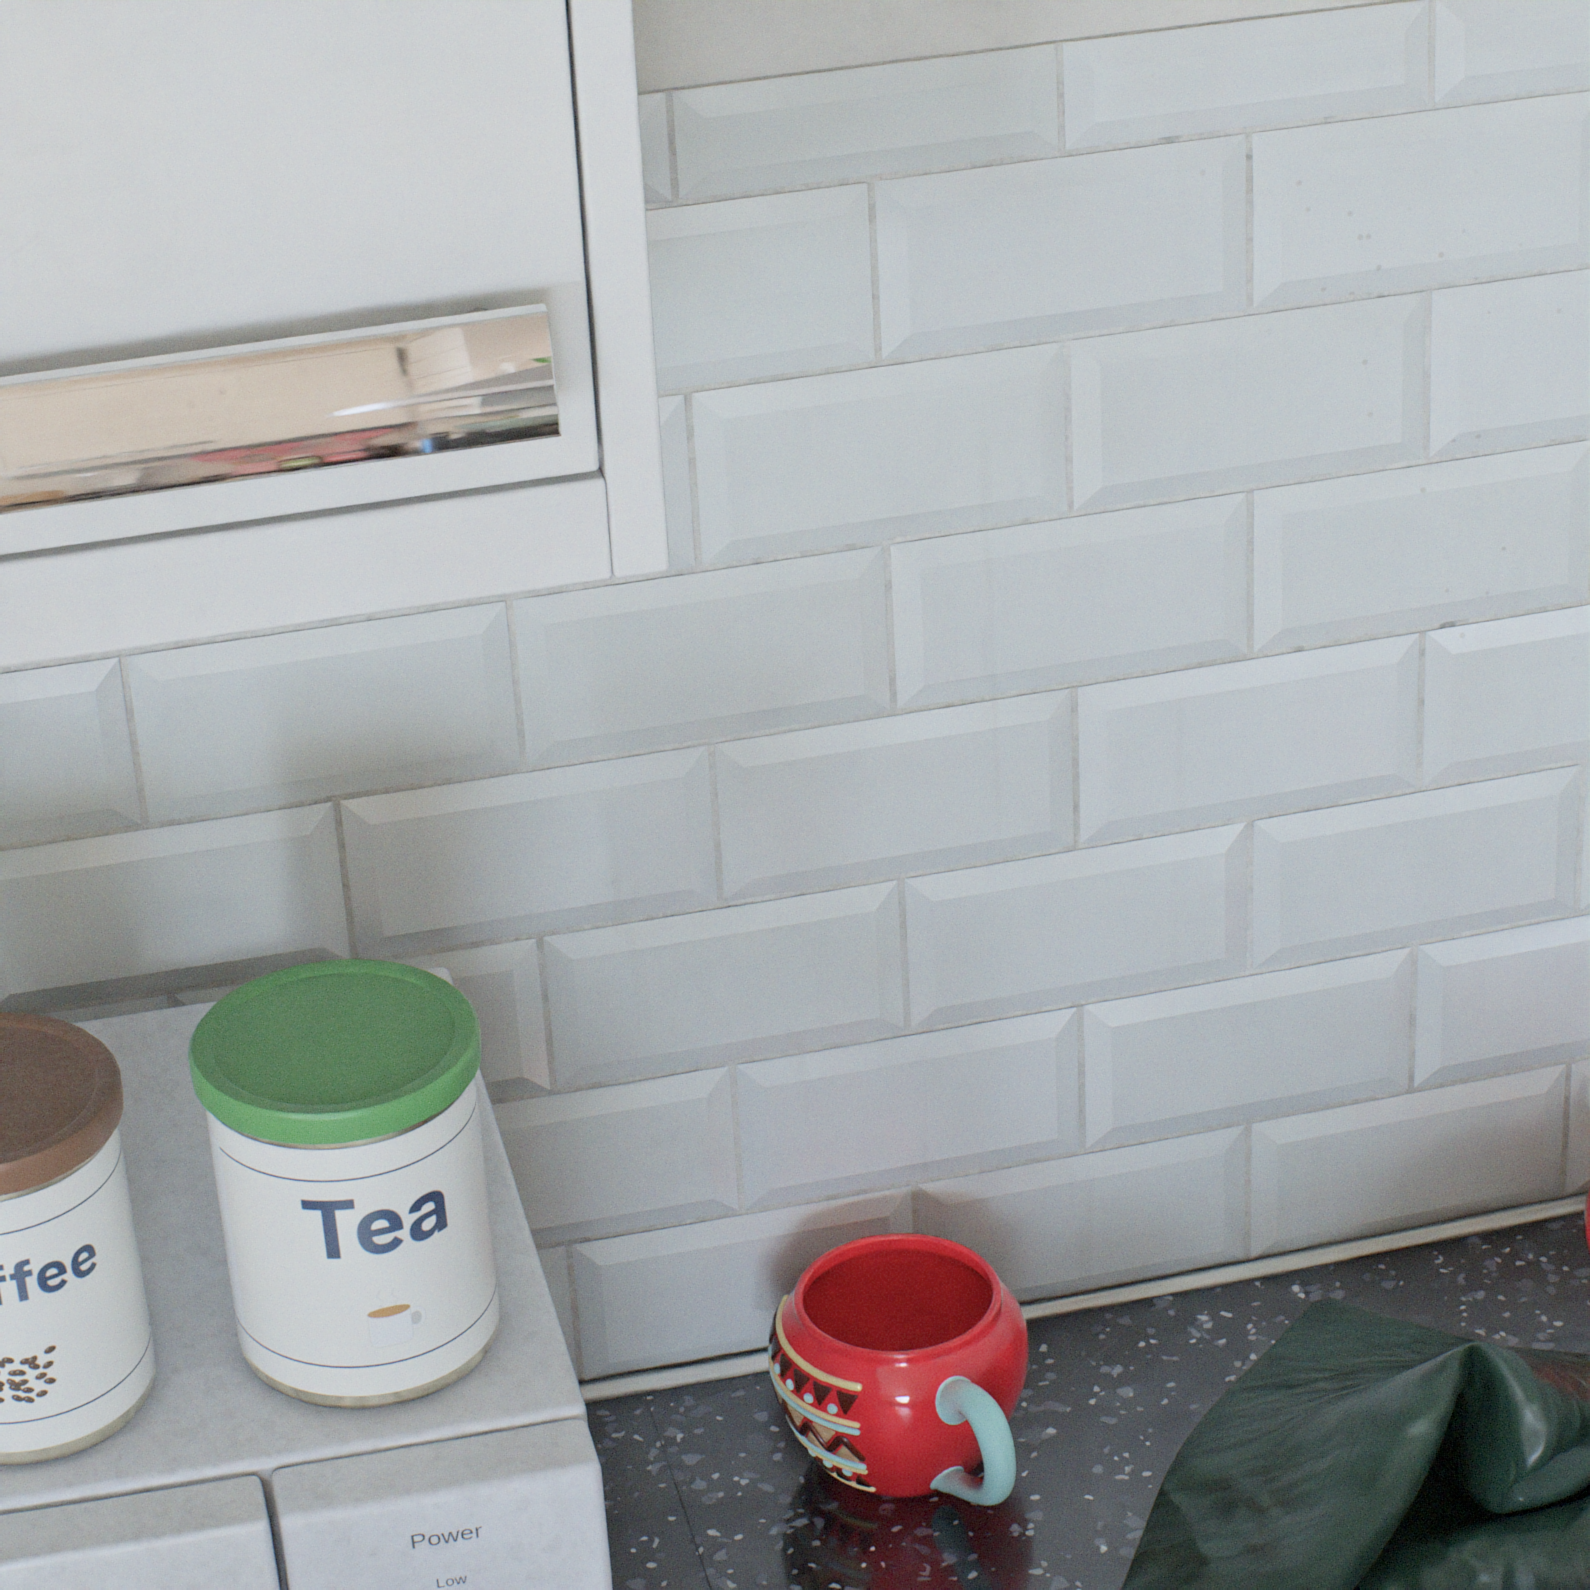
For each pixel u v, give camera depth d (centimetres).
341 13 117.9
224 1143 133.9
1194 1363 177.9
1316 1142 181.9
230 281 120.3
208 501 123.0
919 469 163.7
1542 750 176.4
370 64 118.7
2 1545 130.8
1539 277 167.3
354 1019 136.4
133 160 118.2
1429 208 164.5
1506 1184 185.5
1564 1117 185.4
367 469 123.8
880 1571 166.2
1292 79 160.8
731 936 170.4
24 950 162.9
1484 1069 182.8
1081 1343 179.6
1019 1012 175.8
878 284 160.6
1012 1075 176.5
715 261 158.1
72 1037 135.8
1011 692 169.4
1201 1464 168.9
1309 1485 162.2
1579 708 175.9
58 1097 132.7
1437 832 176.7
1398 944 179.2
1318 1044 179.7
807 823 169.0
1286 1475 163.9
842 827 169.5
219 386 118.9
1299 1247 184.5
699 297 158.5
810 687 166.5
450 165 120.5
